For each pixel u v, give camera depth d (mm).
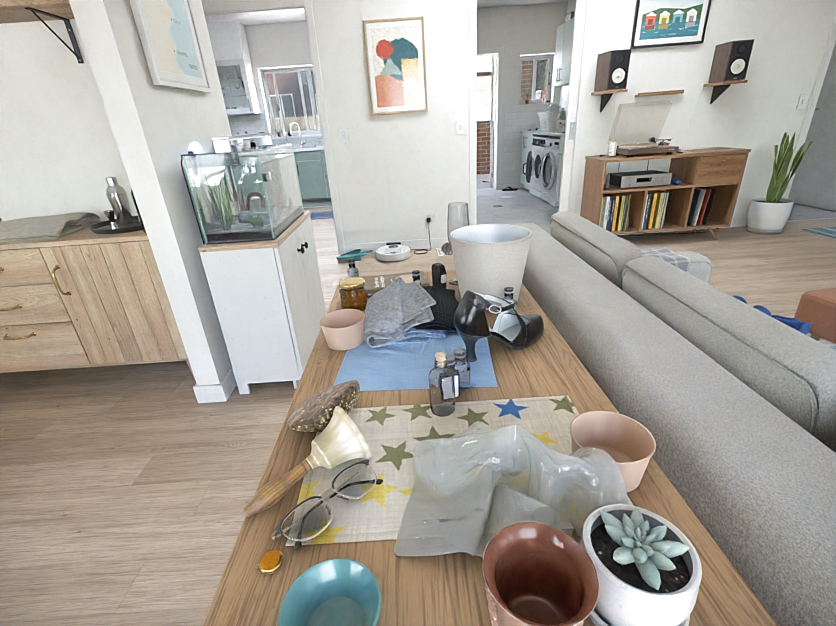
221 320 1944
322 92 3702
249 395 2101
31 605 1212
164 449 1778
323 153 6570
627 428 545
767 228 3957
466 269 974
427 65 3643
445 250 4051
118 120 1557
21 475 1694
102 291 1974
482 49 6517
